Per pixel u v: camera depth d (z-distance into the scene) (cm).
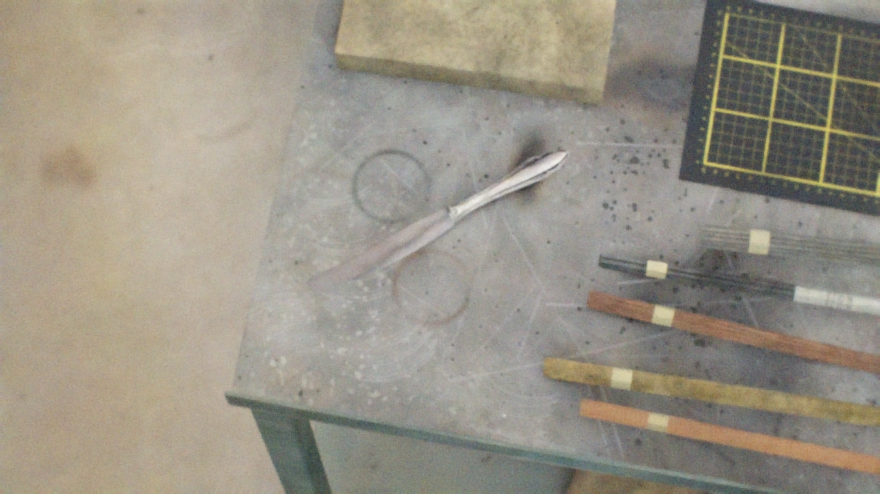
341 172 178.2
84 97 266.6
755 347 173.3
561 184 177.8
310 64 181.2
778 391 172.2
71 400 254.6
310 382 172.8
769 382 172.4
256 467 252.0
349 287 175.2
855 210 176.5
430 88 180.5
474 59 177.1
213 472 251.8
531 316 174.3
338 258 175.9
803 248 174.0
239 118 265.5
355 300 174.8
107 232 261.1
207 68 267.6
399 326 174.1
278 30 269.1
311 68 181.1
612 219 176.8
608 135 179.0
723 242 174.6
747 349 173.3
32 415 254.1
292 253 176.1
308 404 172.2
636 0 182.8
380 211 177.2
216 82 267.0
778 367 172.8
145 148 264.4
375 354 173.4
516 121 179.5
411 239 175.8
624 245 176.1
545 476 227.0
